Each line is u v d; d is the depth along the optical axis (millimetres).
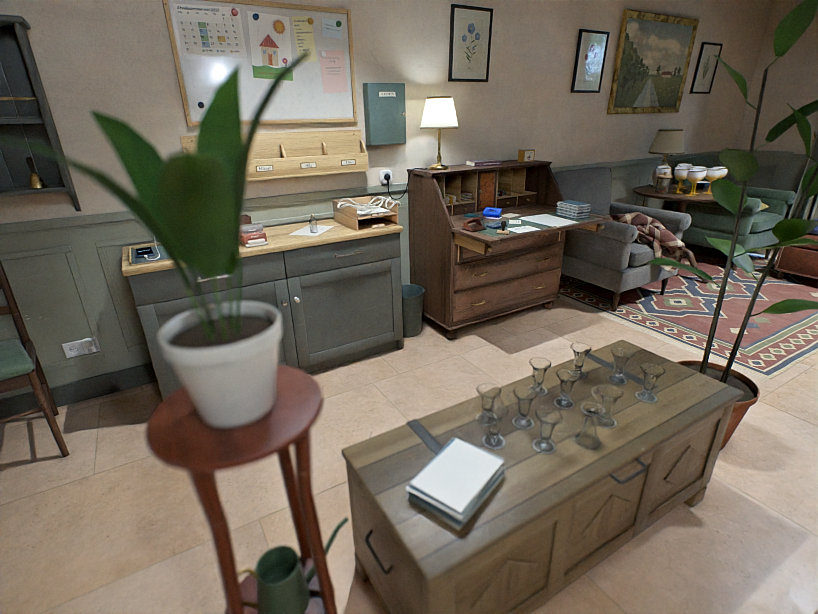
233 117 713
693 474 1560
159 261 1983
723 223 4045
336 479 1834
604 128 3761
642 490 1368
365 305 2589
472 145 3142
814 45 4169
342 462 1924
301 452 812
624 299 3517
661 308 3341
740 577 1414
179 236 623
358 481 1234
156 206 698
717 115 4533
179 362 684
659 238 3240
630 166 4100
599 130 3739
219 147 722
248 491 1785
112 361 2420
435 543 988
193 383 713
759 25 4390
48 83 1926
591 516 1249
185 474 1878
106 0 1932
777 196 4163
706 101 4361
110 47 1990
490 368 2613
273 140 2453
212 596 1393
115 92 2050
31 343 2066
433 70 2807
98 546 1567
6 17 1683
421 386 2454
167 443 732
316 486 1802
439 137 2781
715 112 4498
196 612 1349
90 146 2069
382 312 2667
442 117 2648
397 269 2611
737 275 3971
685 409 1412
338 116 2590
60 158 538
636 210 3597
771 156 4627
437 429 1347
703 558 1477
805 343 2798
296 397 845
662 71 3859
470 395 2365
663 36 3714
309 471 841
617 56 3533
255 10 2212
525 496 1104
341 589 1405
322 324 2486
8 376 1771
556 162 3609
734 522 1603
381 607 1351
